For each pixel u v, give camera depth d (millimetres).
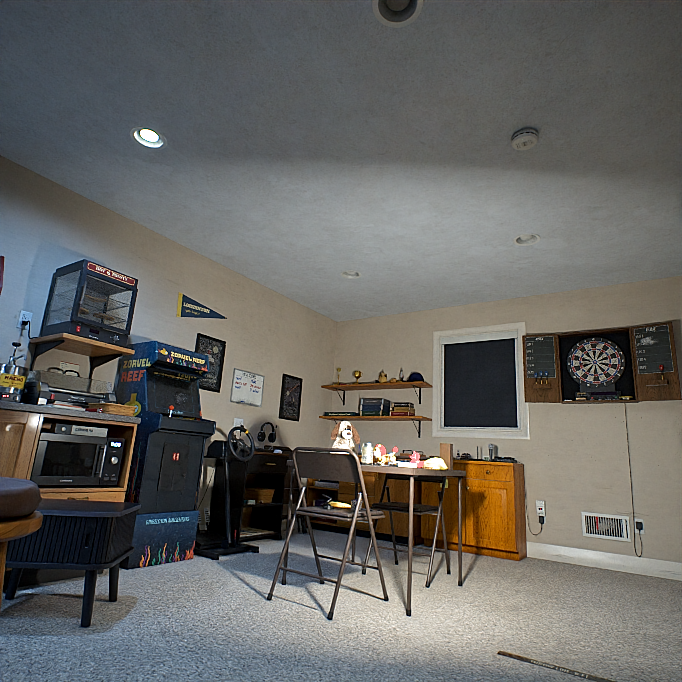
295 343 5230
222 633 1928
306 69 2135
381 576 2506
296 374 5196
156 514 3032
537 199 3035
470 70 2086
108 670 1547
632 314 4154
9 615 1979
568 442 4187
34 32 2031
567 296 4497
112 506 2194
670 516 3666
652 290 4113
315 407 5436
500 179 2851
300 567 3185
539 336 4428
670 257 3706
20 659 1586
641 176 2740
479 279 4367
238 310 4534
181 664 1624
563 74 2076
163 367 3294
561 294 4532
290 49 2036
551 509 4132
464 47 1974
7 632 1802
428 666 1734
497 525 3979
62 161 2947
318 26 1920
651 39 1885
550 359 4337
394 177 2897
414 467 2557
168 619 2049
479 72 2093
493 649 1939
